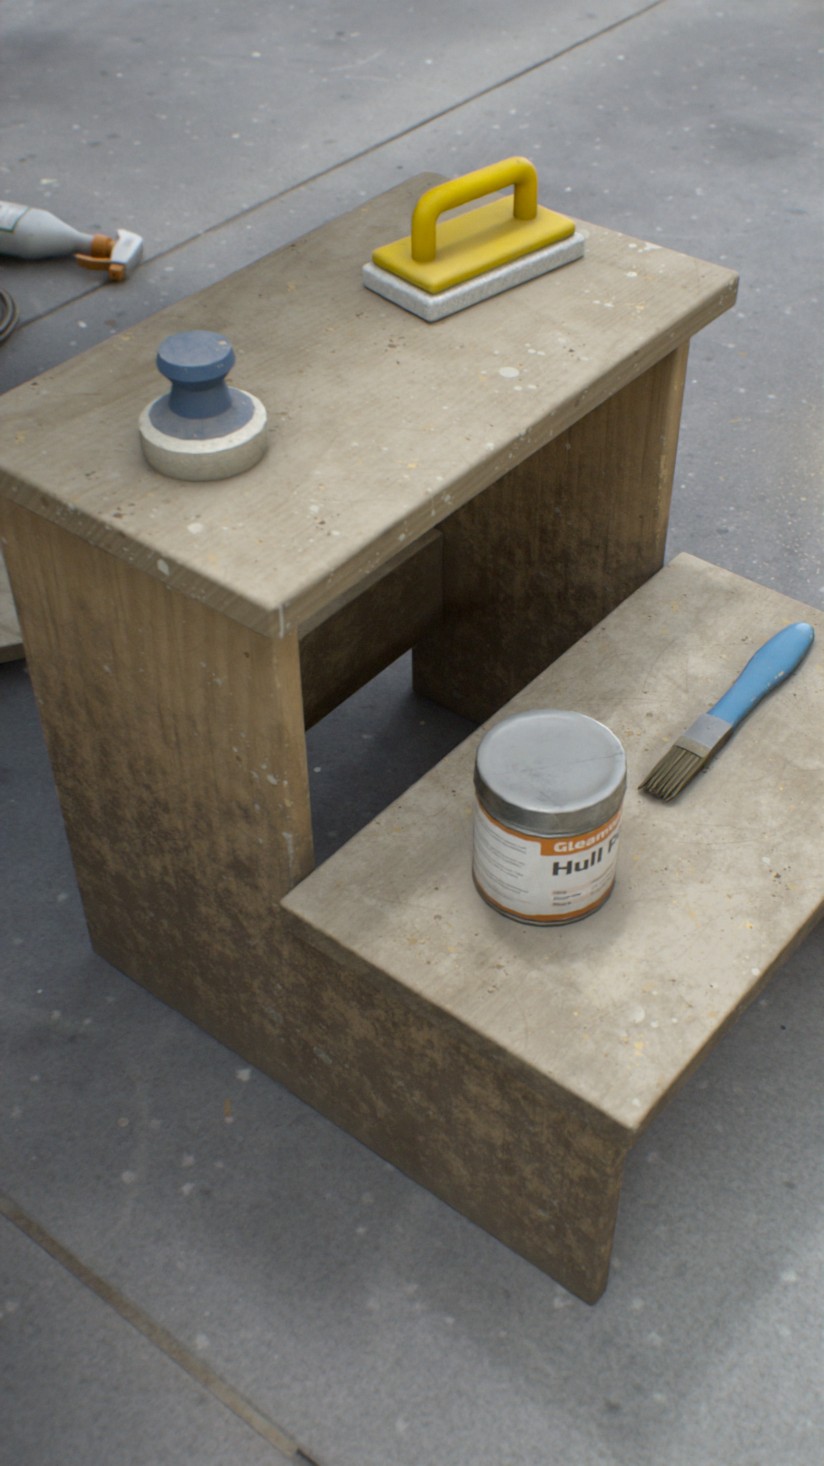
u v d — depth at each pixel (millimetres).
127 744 1039
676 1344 1031
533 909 953
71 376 980
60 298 2069
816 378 1902
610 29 2761
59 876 1334
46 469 906
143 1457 982
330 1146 1141
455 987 929
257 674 892
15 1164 1134
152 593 917
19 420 944
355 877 993
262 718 914
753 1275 1065
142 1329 1046
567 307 1036
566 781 914
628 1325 1041
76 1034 1216
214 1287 1064
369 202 1153
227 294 1055
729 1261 1073
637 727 1090
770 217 2216
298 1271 1071
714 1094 1170
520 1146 992
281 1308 1052
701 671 1132
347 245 1104
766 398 1871
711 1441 986
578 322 1022
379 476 897
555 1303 1052
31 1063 1197
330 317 1030
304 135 2439
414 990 931
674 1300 1053
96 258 2129
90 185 2317
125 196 2289
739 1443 984
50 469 906
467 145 2405
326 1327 1042
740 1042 1203
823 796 1040
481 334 1012
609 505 1208
